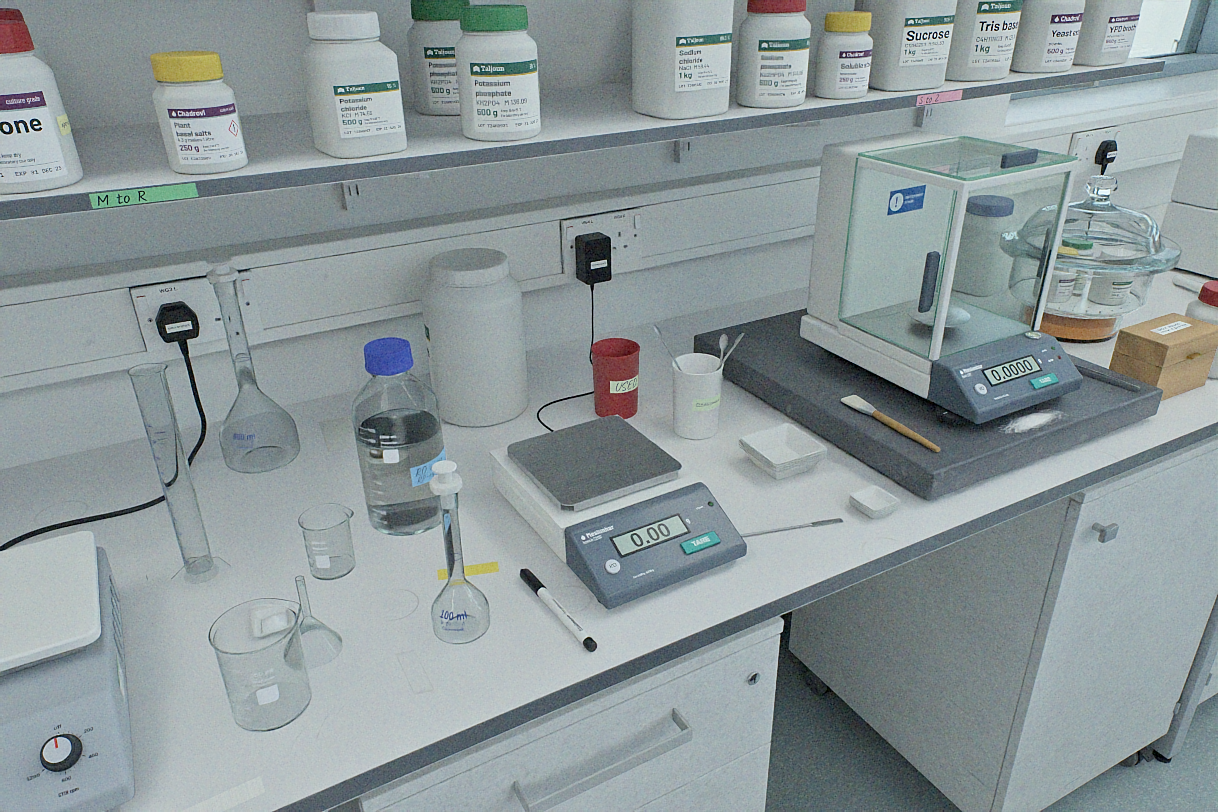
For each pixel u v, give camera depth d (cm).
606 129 107.6
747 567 101.3
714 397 125.0
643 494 103.7
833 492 114.9
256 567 102.8
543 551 104.5
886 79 128.7
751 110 117.9
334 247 127.2
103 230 117.9
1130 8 143.7
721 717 107.1
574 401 139.0
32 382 115.5
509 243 140.4
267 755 79.0
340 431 131.4
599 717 96.1
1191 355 134.1
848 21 120.0
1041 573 138.5
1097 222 220.1
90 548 89.0
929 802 179.8
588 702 94.4
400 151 97.6
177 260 119.7
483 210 140.9
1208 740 193.5
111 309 116.7
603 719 96.6
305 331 130.0
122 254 120.1
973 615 152.9
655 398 139.5
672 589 98.0
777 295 179.4
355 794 77.7
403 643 91.2
